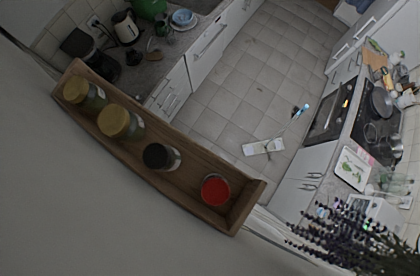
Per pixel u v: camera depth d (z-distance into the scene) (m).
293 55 2.154
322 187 0.953
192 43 1.156
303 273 0.212
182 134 0.293
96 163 0.176
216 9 1.207
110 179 0.166
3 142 0.072
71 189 0.101
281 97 2.031
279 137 1.917
